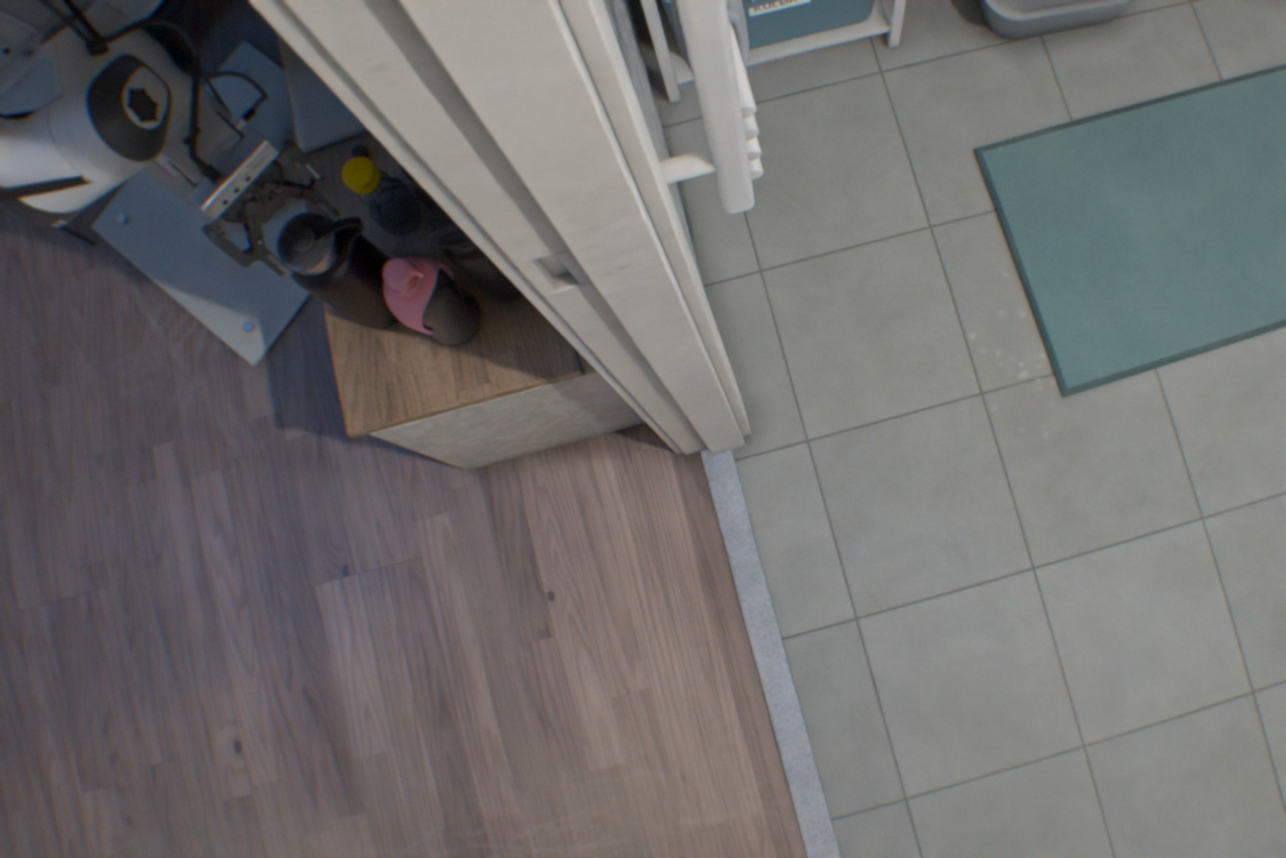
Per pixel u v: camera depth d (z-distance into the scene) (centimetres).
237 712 175.3
